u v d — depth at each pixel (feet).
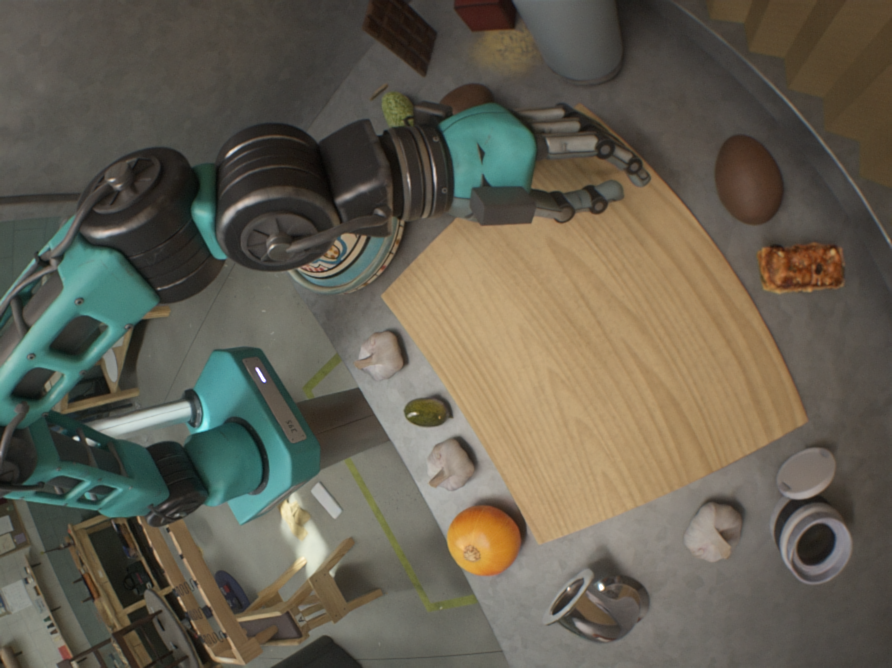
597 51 0.454
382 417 1.694
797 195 0.349
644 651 1.097
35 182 0.981
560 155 0.456
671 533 0.960
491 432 1.318
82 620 13.340
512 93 0.795
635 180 0.469
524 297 1.068
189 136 1.161
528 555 1.389
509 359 1.181
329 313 1.698
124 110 0.910
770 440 0.629
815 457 0.504
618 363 0.929
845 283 0.335
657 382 0.858
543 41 0.506
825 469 0.456
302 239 0.605
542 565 1.354
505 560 1.285
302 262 0.712
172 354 8.688
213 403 2.491
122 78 0.782
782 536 0.587
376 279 1.467
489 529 1.287
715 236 0.592
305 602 6.001
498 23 0.638
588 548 1.200
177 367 8.699
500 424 1.283
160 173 0.523
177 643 9.019
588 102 0.655
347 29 0.879
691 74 0.388
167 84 0.888
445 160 0.514
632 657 1.139
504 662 4.888
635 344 0.872
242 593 10.016
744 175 0.382
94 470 1.219
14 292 0.650
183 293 0.752
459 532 1.373
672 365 0.809
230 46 0.828
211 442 2.153
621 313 0.871
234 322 6.680
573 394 1.064
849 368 0.393
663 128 0.544
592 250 0.859
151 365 9.707
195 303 7.363
